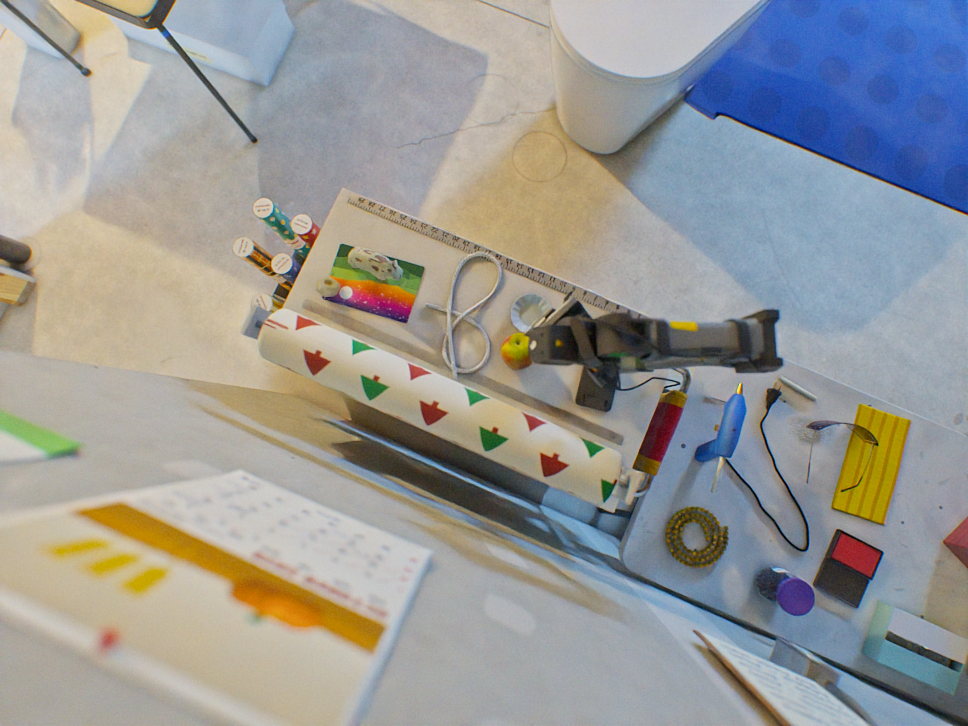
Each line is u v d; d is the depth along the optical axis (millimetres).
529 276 1152
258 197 2098
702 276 2056
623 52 1514
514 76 2160
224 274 2060
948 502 1228
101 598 320
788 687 740
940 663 1157
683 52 1514
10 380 667
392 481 1133
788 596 1101
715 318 2036
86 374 874
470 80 2158
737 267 2061
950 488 1232
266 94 2152
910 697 1232
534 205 2092
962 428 1984
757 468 1239
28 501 398
